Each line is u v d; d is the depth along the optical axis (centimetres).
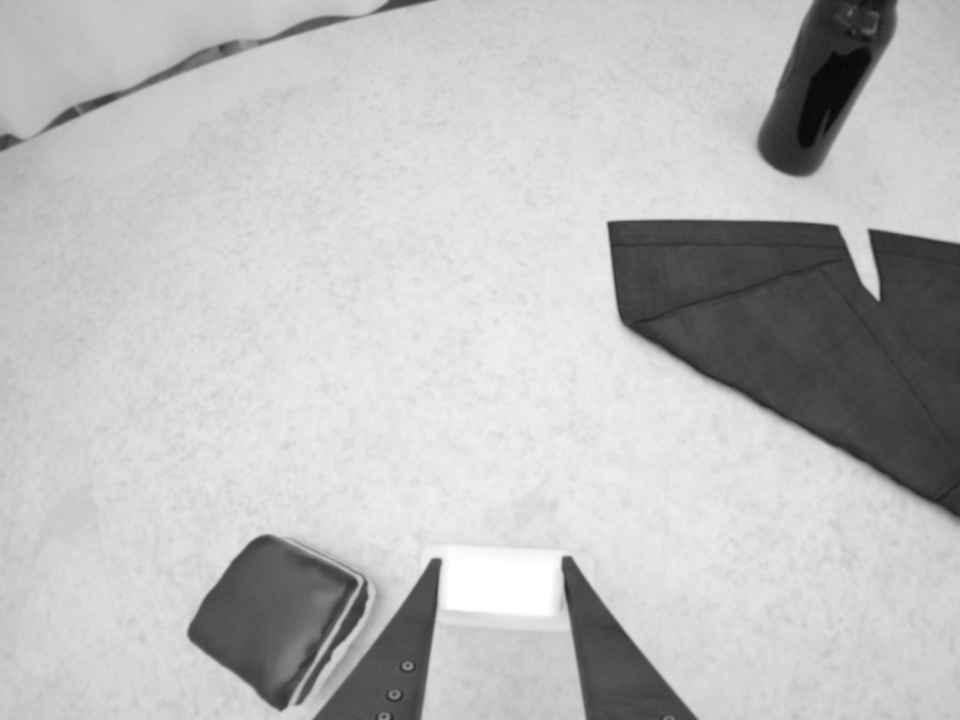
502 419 31.4
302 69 47.0
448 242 36.8
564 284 34.7
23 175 46.9
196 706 25.8
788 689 23.8
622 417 30.9
